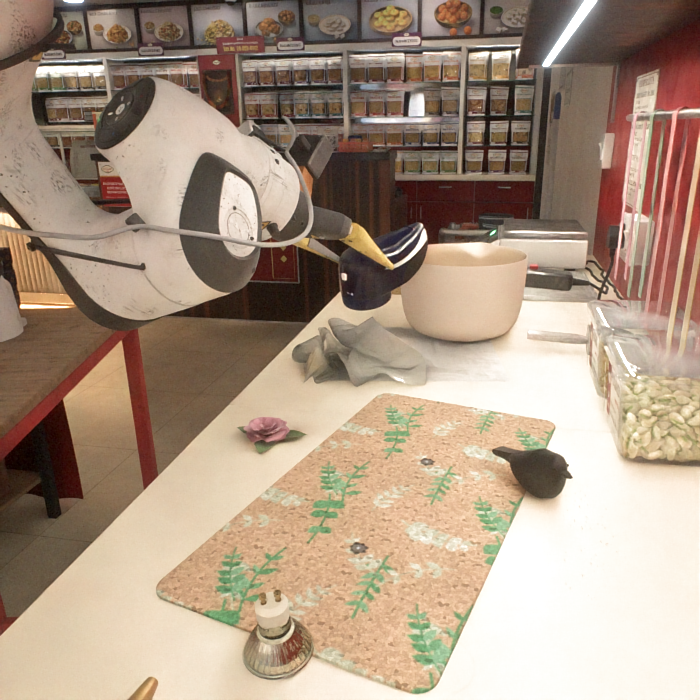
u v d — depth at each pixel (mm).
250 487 669
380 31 5328
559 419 816
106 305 549
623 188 1456
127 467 2494
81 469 2483
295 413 842
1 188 493
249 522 604
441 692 423
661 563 546
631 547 567
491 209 5499
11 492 2027
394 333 1163
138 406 1346
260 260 4209
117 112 503
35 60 440
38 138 509
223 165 514
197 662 450
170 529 600
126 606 503
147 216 497
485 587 520
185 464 717
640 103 1316
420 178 5511
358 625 477
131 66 5855
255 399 888
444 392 904
